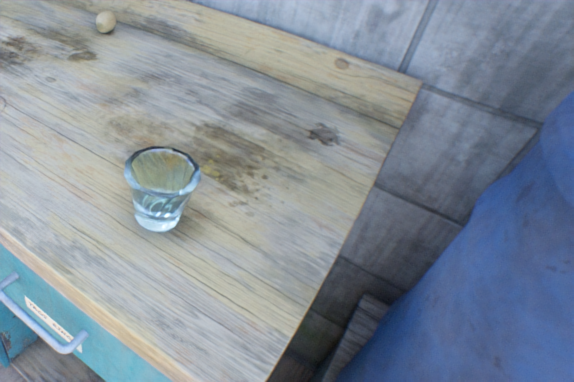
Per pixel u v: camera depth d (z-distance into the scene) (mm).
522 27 557
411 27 652
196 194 582
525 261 331
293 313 445
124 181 601
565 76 553
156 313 449
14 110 733
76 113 725
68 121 708
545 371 300
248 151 650
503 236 366
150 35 959
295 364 1247
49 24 1007
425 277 533
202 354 413
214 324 438
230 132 686
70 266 495
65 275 486
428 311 460
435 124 699
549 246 312
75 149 654
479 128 653
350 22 716
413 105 710
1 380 1222
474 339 368
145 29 975
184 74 825
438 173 734
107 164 628
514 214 361
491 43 588
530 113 597
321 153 648
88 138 674
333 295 1054
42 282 570
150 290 470
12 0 1137
